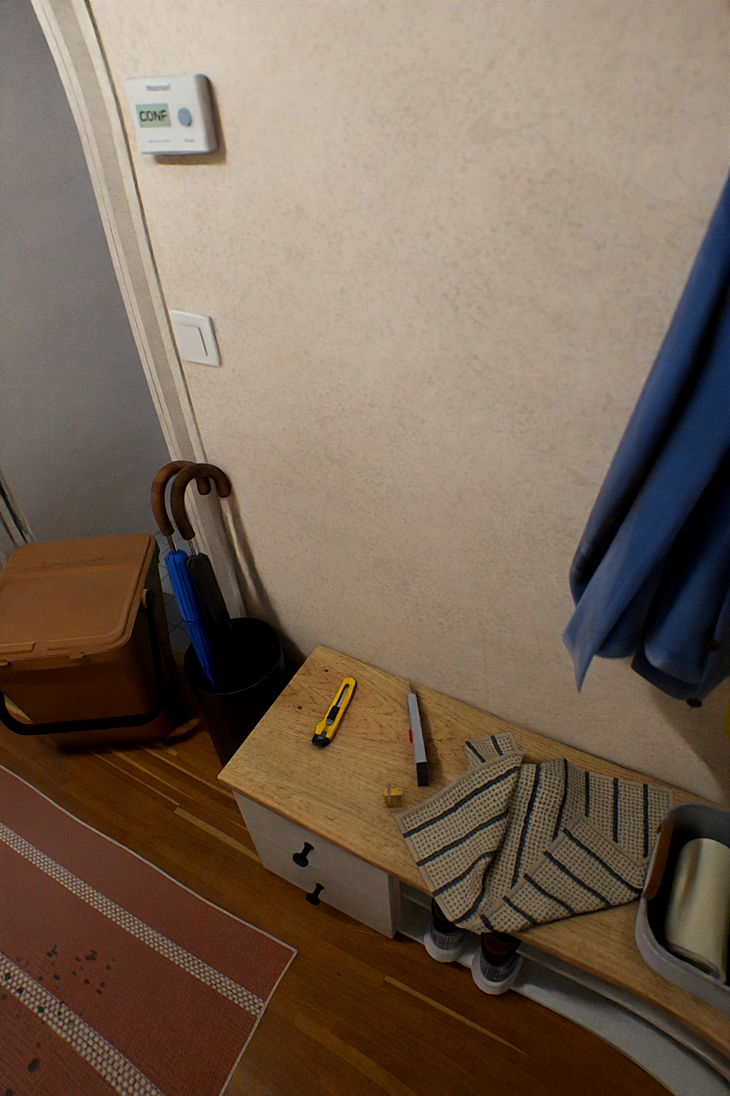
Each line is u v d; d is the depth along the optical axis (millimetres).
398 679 1227
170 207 826
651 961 797
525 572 916
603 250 609
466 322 725
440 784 1056
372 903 1143
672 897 846
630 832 973
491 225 647
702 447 524
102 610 1412
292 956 1239
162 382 1024
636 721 996
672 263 585
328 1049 1114
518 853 959
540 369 716
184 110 698
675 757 1002
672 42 490
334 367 858
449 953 1162
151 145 752
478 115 586
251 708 1233
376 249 725
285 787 1064
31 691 1427
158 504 1076
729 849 872
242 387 968
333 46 607
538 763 1078
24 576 1510
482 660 1091
